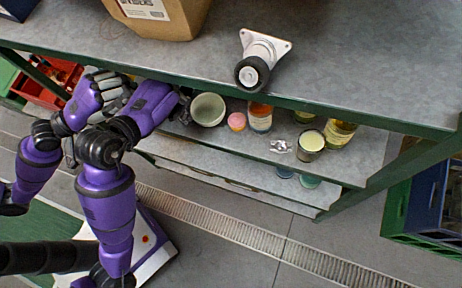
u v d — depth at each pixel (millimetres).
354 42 470
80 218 2044
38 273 1126
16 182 1038
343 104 437
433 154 459
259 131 828
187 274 1732
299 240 1648
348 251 1568
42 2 727
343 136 684
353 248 1567
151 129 683
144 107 690
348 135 678
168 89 721
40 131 838
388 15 473
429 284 1431
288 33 509
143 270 1636
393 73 436
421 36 446
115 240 696
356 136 805
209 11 575
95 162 580
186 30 521
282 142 833
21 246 1052
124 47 597
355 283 1509
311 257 1698
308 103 457
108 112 791
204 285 1686
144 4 490
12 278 2010
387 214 1515
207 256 1741
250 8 551
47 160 906
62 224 2063
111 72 809
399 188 1453
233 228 1868
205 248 1760
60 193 2167
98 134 592
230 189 1733
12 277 2013
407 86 423
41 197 2194
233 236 1761
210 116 930
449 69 417
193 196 1899
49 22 690
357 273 1522
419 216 1160
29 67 915
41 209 2152
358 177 765
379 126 442
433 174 1150
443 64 422
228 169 1385
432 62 427
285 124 870
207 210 1843
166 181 1987
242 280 1646
